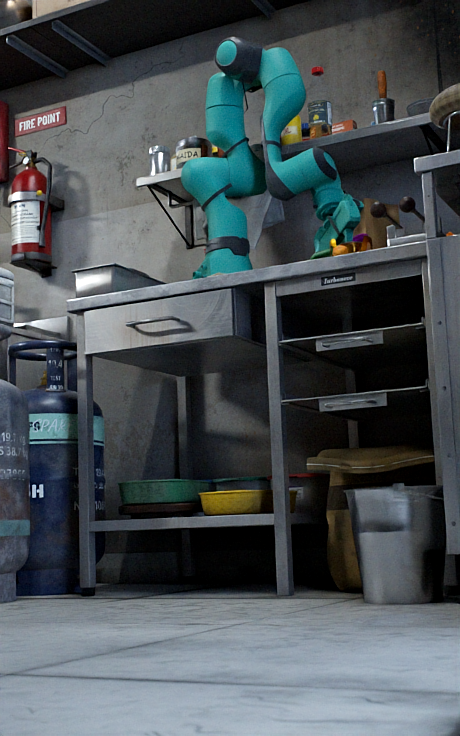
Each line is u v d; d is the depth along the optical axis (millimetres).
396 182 3048
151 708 931
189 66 3453
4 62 3613
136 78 3551
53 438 2822
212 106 2835
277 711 892
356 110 3140
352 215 2600
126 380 3413
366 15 3164
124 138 3543
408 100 3063
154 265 3418
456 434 1982
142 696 1001
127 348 2691
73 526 2809
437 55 3038
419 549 2043
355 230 2915
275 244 3214
